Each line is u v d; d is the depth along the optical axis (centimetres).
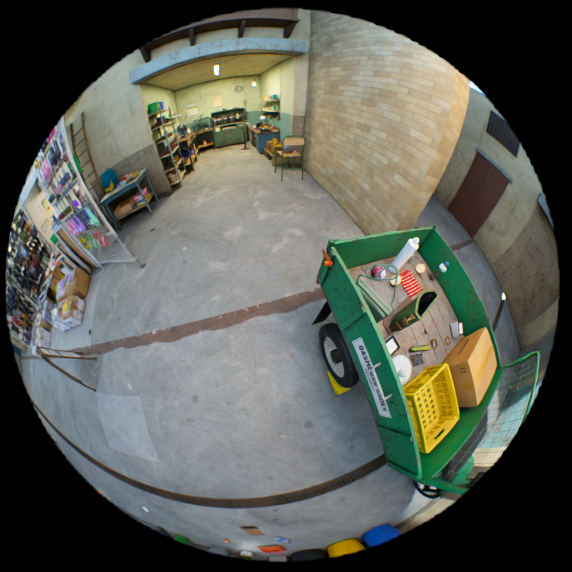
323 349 118.9
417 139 72.6
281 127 281.7
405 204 120.6
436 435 36.7
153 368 111.7
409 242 77.2
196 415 96.6
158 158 185.4
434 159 70.1
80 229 84.8
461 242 218.6
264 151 322.9
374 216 168.7
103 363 102.2
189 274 161.8
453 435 27.9
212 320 138.5
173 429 86.2
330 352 106.6
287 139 196.1
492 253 181.6
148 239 191.4
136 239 193.4
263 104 315.1
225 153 366.5
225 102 293.4
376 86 64.0
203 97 250.2
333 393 110.3
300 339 132.6
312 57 82.2
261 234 190.3
